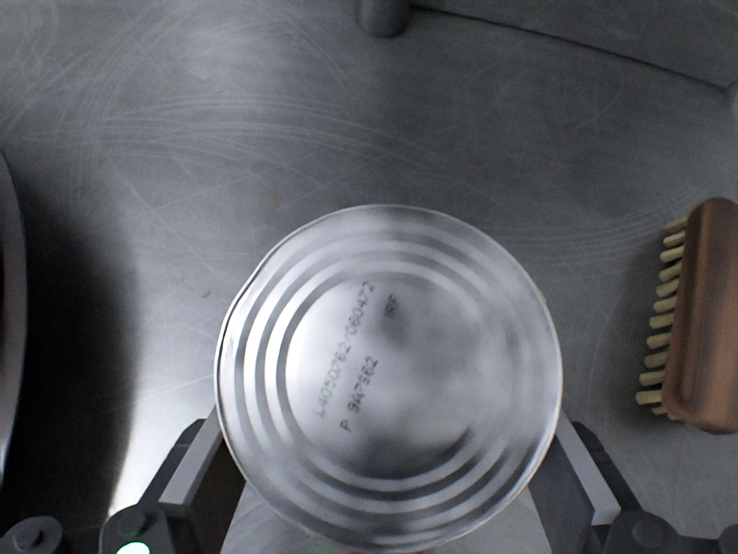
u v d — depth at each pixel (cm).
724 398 19.9
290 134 28.7
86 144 27.3
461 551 20.4
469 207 27.8
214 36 31.6
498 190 28.5
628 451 22.9
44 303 23.2
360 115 29.8
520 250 26.9
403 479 8.9
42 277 23.8
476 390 9.1
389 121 29.8
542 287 26.1
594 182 29.4
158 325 23.4
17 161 26.4
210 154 27.7
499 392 9.1
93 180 26.3
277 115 29.2
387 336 9.2
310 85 30.4
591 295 26.2
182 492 8.0
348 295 9.4
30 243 24.5
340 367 9.2
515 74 32.6
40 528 6.8
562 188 29.0
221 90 29.7
